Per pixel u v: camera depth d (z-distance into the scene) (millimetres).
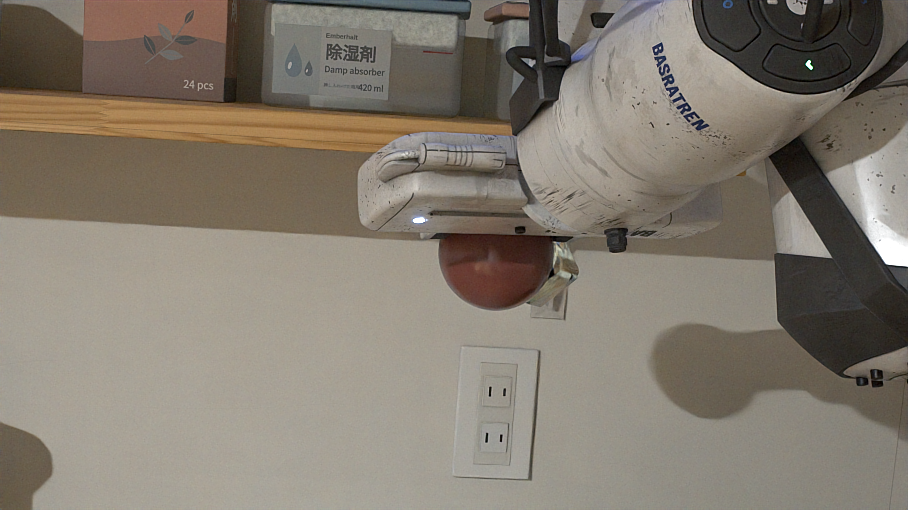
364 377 1048
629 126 483
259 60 1004
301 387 1046
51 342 1026
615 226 566
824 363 512
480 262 697
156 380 1037
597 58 497
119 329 1028
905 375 500
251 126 805
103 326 1027
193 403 1042
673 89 451
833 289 482
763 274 1059
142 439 1043
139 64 907
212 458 1050
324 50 867
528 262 700
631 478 1078
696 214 637
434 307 1044
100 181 1010
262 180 1019
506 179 606
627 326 1058
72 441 1039
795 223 504
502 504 1073
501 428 1054
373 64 868
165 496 1052
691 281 1056
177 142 1009
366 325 1042
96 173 1009
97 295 1023
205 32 903
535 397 1061
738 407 1075
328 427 1053
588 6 584
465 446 1057
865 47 435
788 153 501
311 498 1061
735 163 479
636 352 1061
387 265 1036
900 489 1096
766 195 1049
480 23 1012
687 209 636
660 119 466
